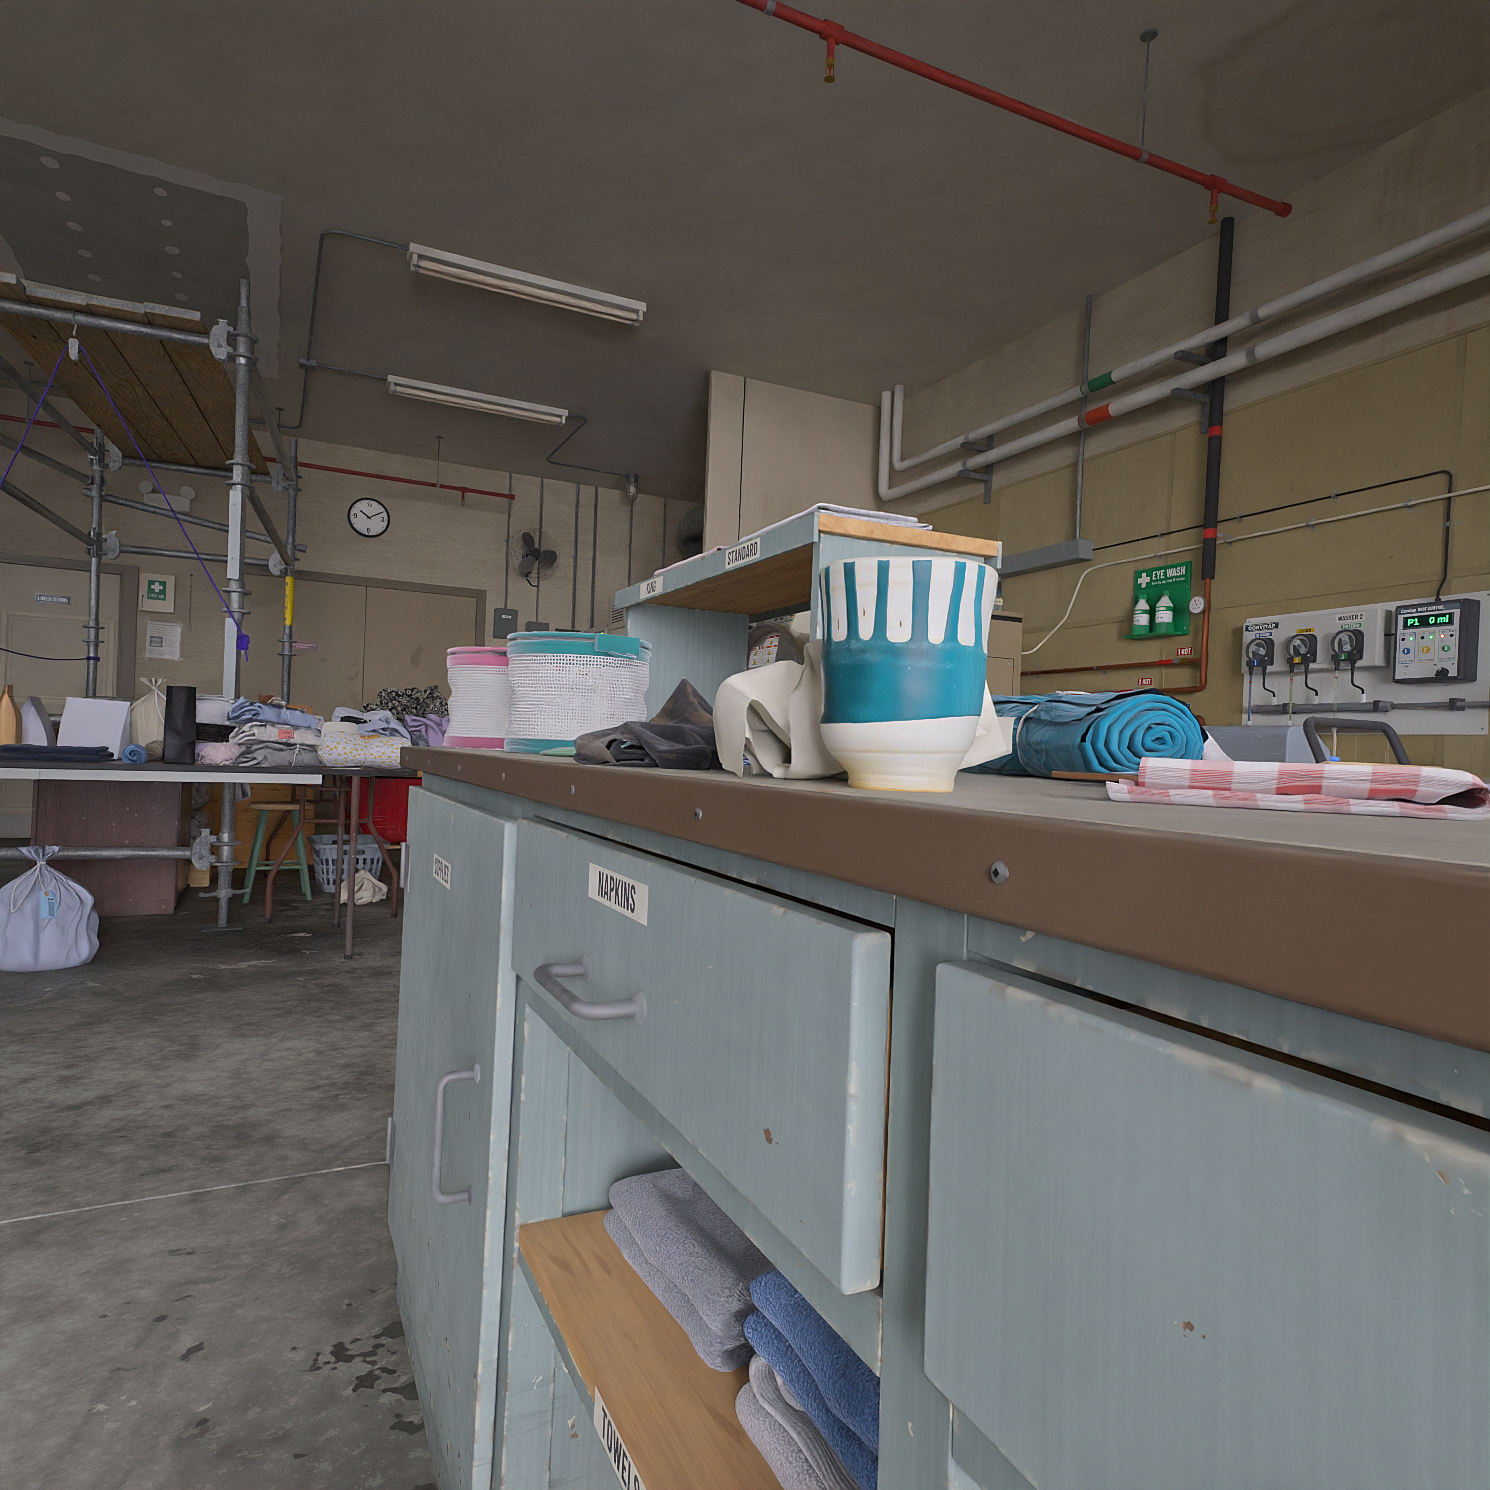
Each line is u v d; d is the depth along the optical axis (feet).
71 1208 6.022
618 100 12.440
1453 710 11.787
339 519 27.523
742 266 16.427
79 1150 6.825
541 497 29.764
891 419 21.787
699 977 1.712
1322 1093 0.727
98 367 15.865
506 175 14.157
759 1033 1.501
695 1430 2.160
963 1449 1.132
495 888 3.157
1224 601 14.545
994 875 0.932
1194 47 11.263
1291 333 13.129
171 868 15.413
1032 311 17.685
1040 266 16.102
